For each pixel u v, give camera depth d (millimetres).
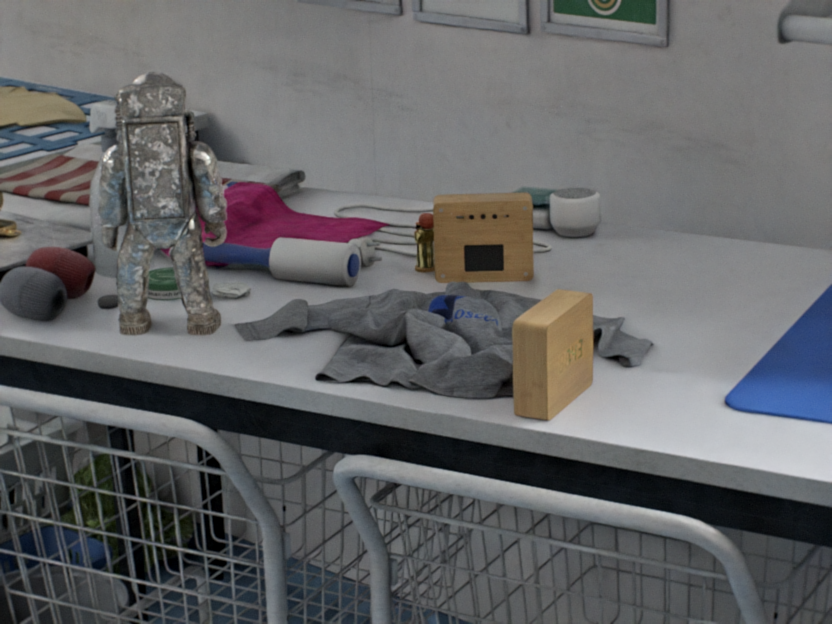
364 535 2163
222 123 3421
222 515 2322
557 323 2004
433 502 3319
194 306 2288
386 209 2776
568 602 2119
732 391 2070
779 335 2241
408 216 2747
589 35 2855
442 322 2234
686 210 2831
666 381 2114
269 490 3588
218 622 3496
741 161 2749
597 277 2462
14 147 3198
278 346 2256
